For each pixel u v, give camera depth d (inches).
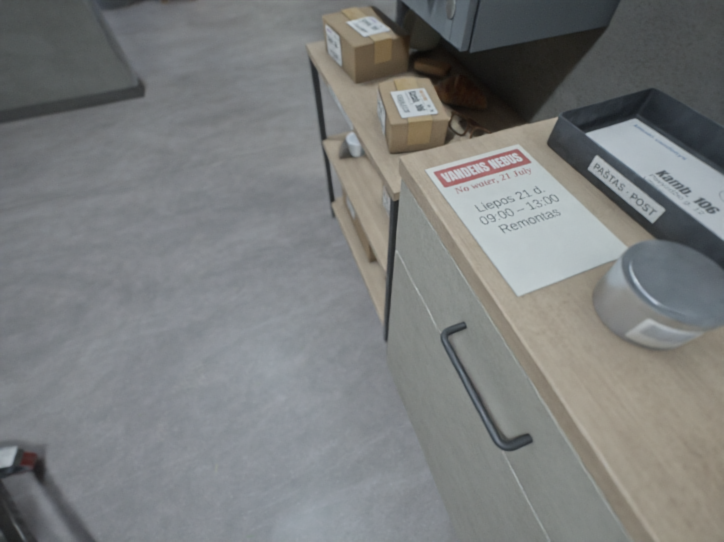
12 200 68.50
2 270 58.65
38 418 44.87
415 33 36.52
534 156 18.48
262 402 45.61
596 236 15.15
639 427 10.79
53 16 73.07
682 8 18.41
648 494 9.79
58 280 57.30
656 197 14.46
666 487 9.88
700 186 16.15
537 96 29.34
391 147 28.24
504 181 17.28
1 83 78.48
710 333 12.55
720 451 10.38
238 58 101.99
